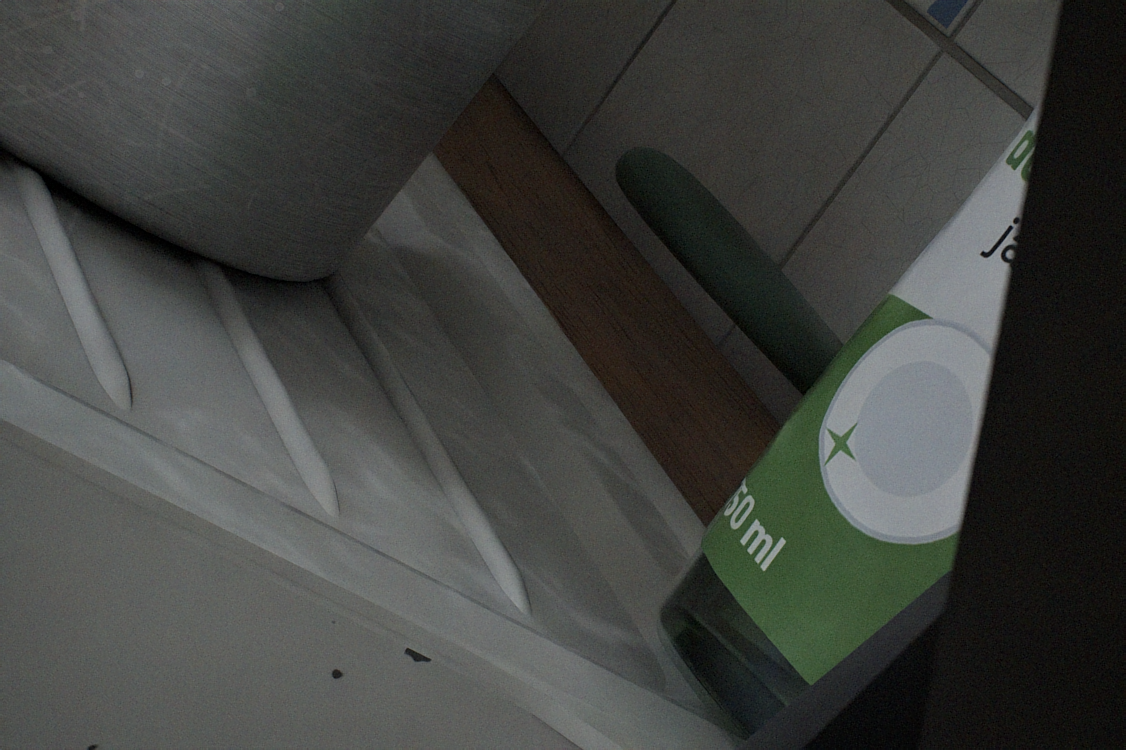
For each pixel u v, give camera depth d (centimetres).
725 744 55.1
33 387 48.0
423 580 52.1
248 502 49.8
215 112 60.5
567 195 96.9
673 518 67.1
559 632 57.0
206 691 48.7
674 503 68.0
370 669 49.7
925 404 54.5
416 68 62.6
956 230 56.1
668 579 62.6
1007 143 84.1
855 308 86.2
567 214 93.9
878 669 5.3
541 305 77.4
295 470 55.3
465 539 58.3
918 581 53.3
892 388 55.2
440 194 82.2
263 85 60.6
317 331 64.7
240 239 62.7
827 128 91.5
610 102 102.4
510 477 64.4
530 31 109.1
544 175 97.4
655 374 81.2
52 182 61.6
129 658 48.0
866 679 5.3
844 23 93.3
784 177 92.1
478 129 97.1
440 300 73.6
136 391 53.4
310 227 63.9
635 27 103.3
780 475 56.7
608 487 66.1
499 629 52.5
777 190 92.1
